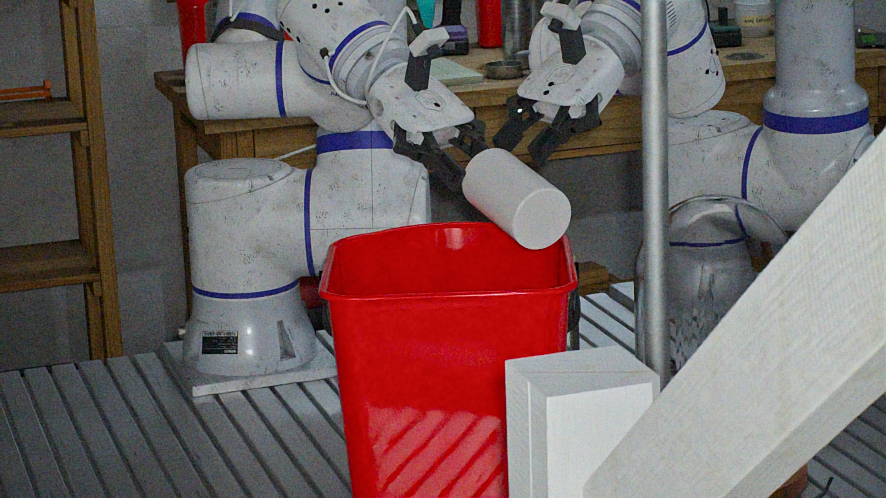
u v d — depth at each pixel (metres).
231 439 2.775
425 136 2.451
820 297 1.055
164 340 5.266
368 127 2.947
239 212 2.938
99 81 4.700
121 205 5.146
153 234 5.189
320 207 2.942
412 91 2.483
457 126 2.492
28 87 4.977
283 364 2.994
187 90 2.648
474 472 2.380
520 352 2.340
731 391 1.174
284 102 2.650
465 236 2.612
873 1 5.653
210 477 2.644
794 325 1.087
